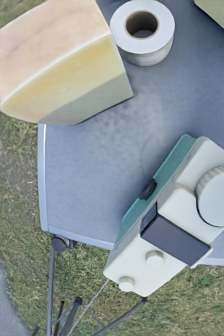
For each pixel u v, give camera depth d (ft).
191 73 0.445
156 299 3.031
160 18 0.343
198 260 0.275
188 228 0.274
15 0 2.317
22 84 0.171
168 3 0.405
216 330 3.031
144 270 0.312
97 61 0.195
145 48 0.369
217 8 0.327
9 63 0.168
